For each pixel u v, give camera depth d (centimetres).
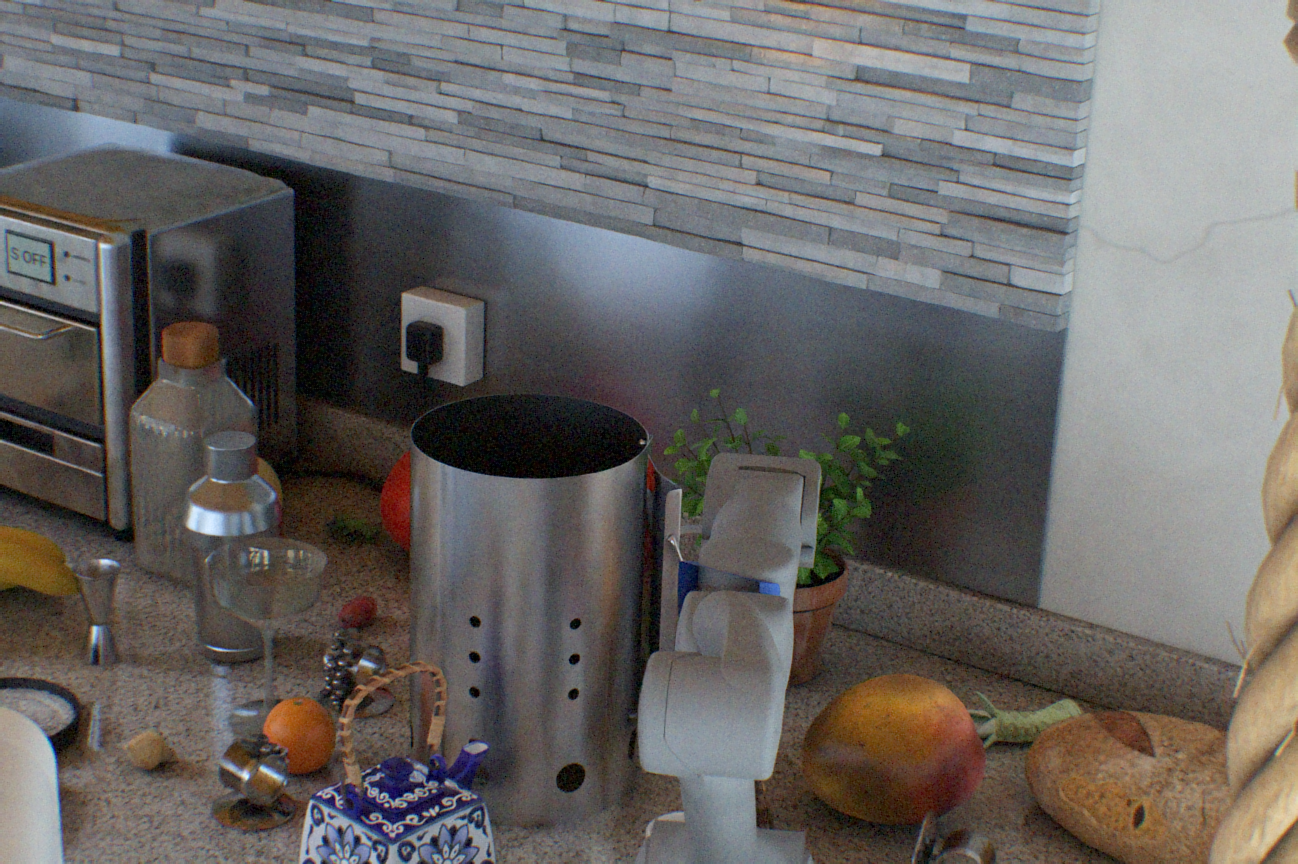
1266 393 201.6
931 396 219.1
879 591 226.7
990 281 210.5
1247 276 199.6
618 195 230.0
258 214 245.0
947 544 222.5
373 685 172.1
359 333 256.2
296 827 190.5
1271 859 48.9
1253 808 48.3
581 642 188.2
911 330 218.3
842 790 191.4
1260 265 198.7
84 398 236.0
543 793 191.7
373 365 256.4
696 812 143.1
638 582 192.5
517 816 192.2
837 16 211.2
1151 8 197.7
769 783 201.0
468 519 184.0
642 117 226.3
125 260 230.1
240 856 185.9
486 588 185.5
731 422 232.3
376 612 228.8
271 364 252.2
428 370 247.3
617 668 191.9
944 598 222.9
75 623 223.3
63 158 251.2
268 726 197.4
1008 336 212.9
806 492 173.6
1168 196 201.6
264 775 193.4
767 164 219.9
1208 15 195.2
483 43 233.6
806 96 215.6
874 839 193.0
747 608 136.3
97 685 211.8
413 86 240.1
